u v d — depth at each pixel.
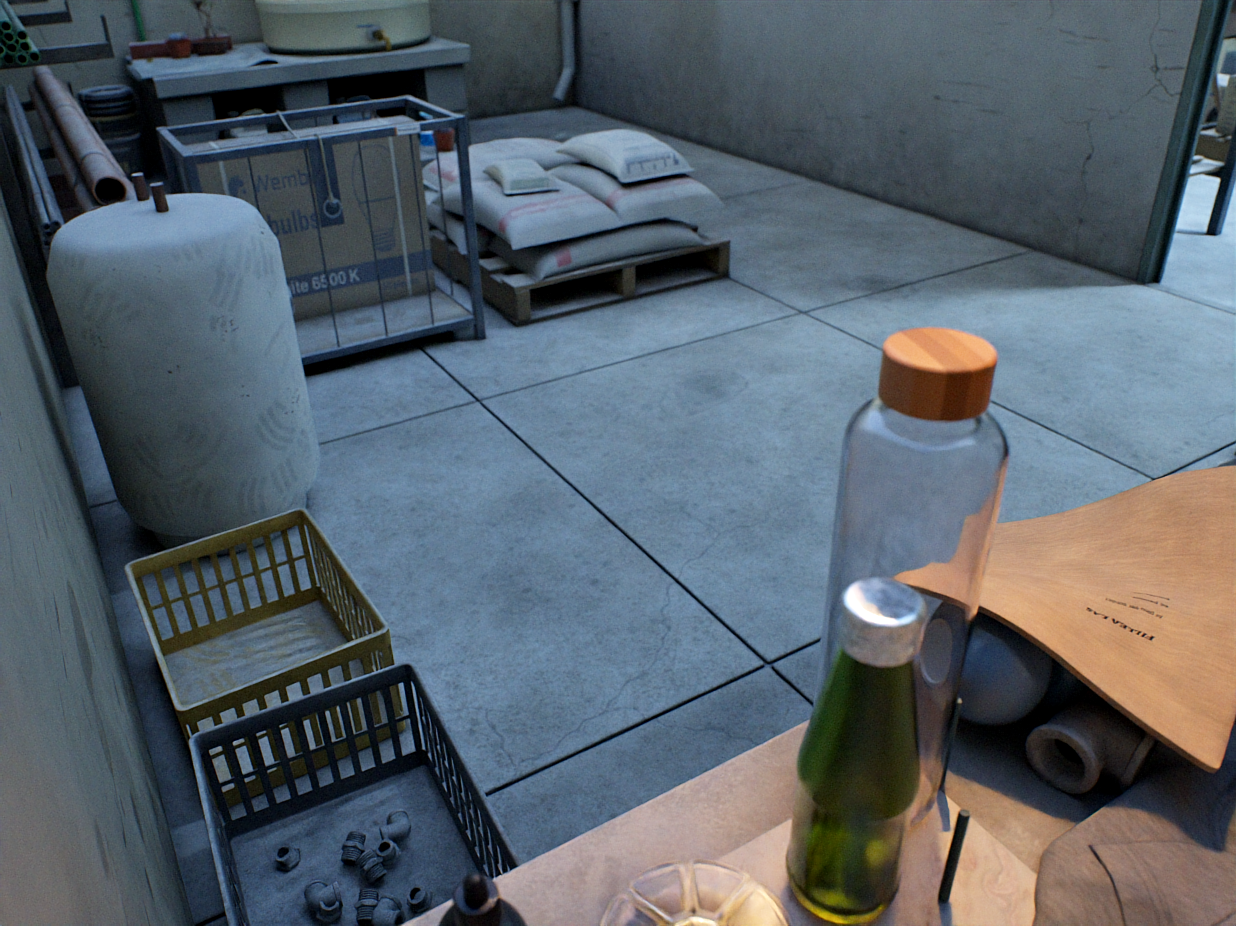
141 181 1.725
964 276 3.188
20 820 0.428
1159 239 3.029
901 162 3.826
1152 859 0.532
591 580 1.823
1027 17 3.182
